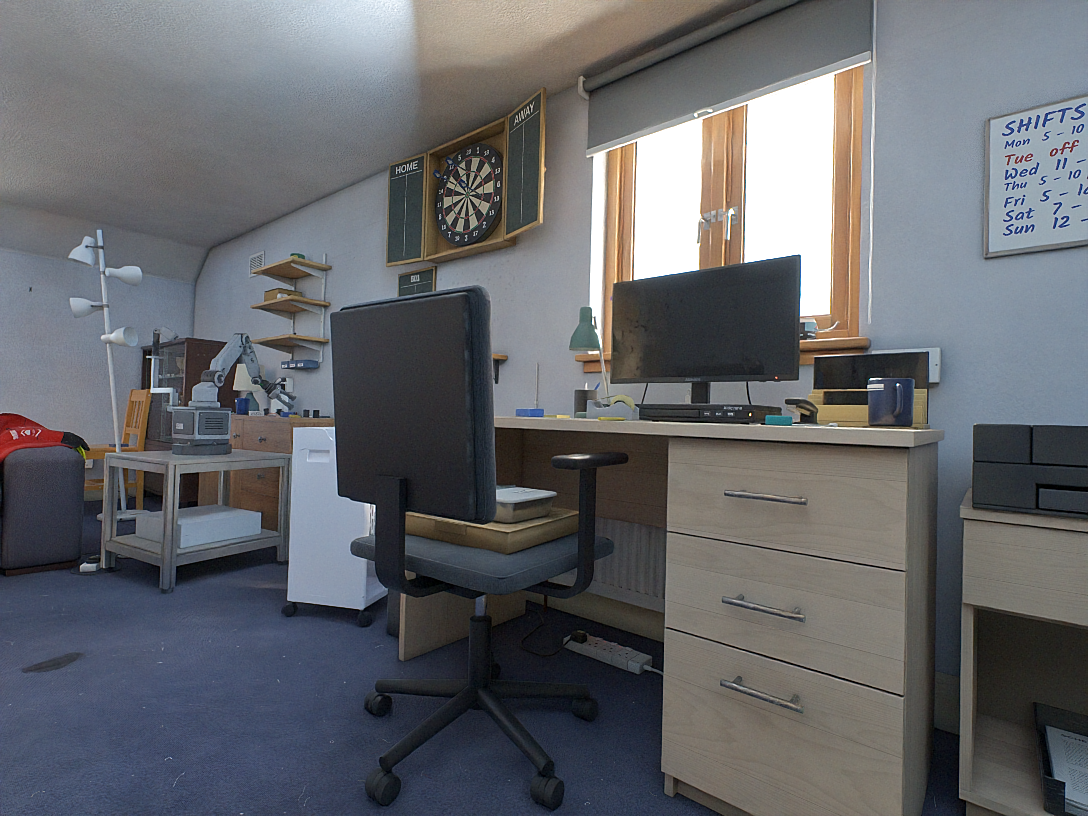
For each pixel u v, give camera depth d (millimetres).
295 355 3551
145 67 2120
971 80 1364
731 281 1445
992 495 986
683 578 1063
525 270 2297
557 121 2211
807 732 915
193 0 1763
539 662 1660
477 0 1730
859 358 1349
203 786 1078
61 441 2762
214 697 1409
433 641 1727
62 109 2441
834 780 887
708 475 1037
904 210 1446
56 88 2279
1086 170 1218
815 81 1731
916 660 958
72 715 1310
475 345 966
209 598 2135
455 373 962
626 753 1222
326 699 1414
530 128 2132
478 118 2420
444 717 1169
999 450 982
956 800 1098
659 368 1571
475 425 972
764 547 978
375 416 1098
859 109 1610
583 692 1346
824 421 1282
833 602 896
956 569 1354
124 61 2087
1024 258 1291
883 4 1492
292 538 1972
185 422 2456
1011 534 980
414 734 1114
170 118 2492
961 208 1369
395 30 1876
